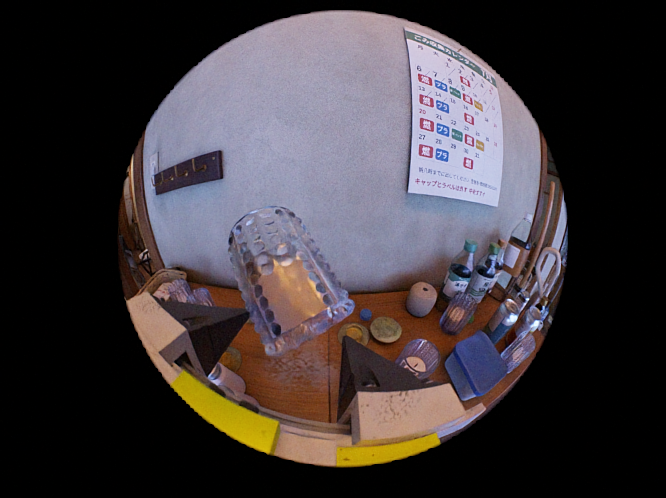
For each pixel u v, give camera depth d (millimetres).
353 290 506
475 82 219
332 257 447
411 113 296
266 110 274
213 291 429
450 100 266
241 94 242
